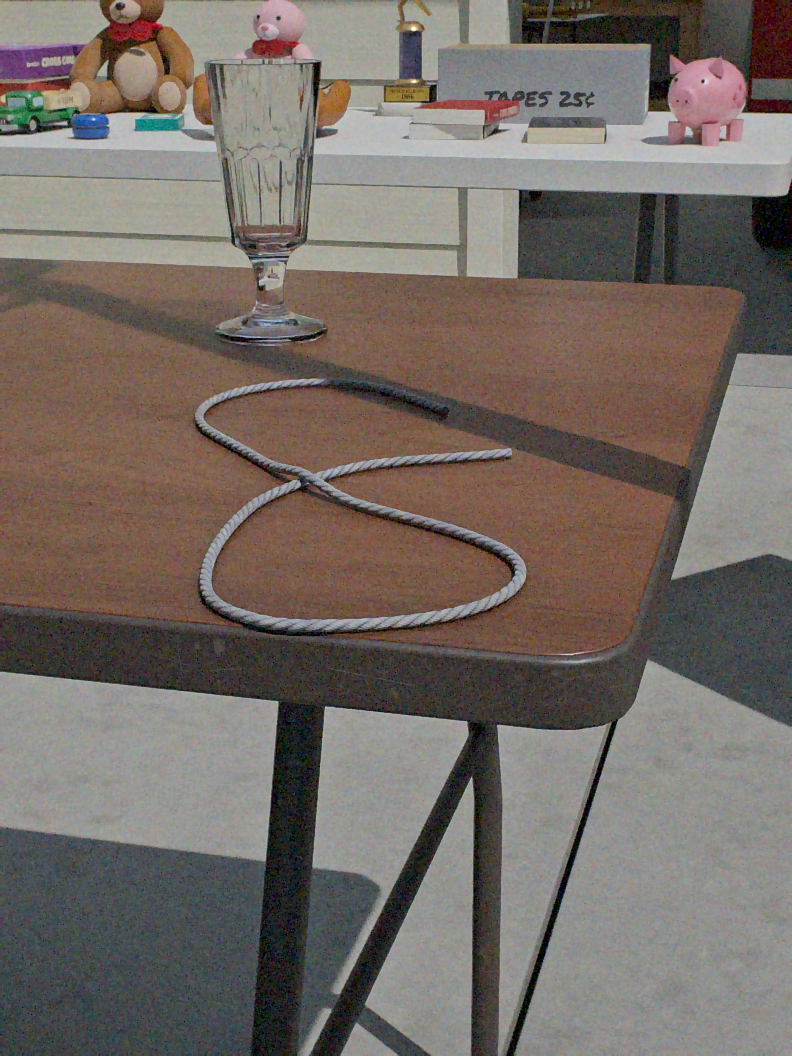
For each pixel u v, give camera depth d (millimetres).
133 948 1738
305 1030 1602
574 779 2096
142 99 2871
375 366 1031
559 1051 1569
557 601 646
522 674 598
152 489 788
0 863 1905
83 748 2186
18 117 2490
